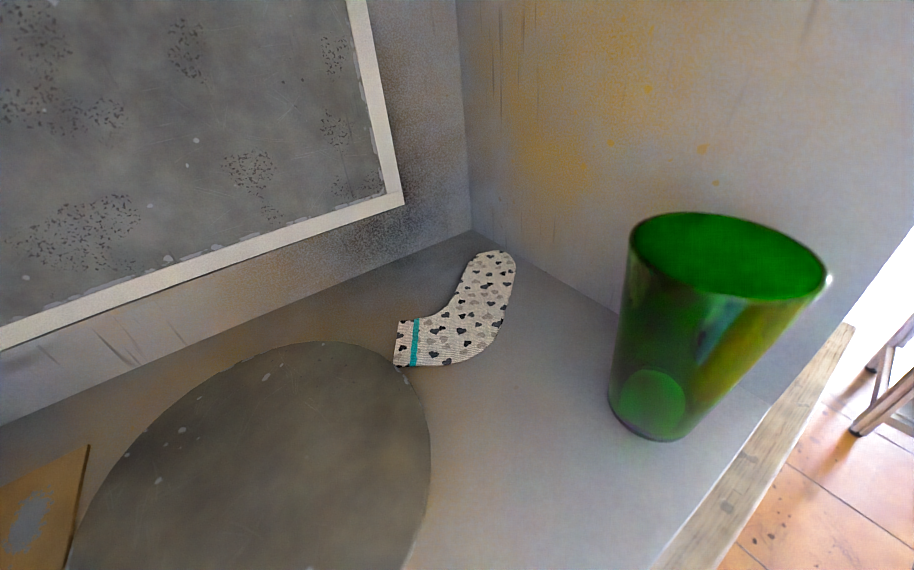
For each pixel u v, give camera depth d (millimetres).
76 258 254
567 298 366
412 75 365
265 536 185
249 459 225
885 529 758
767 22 163
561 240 365
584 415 252
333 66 300
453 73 391
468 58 373
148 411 289
